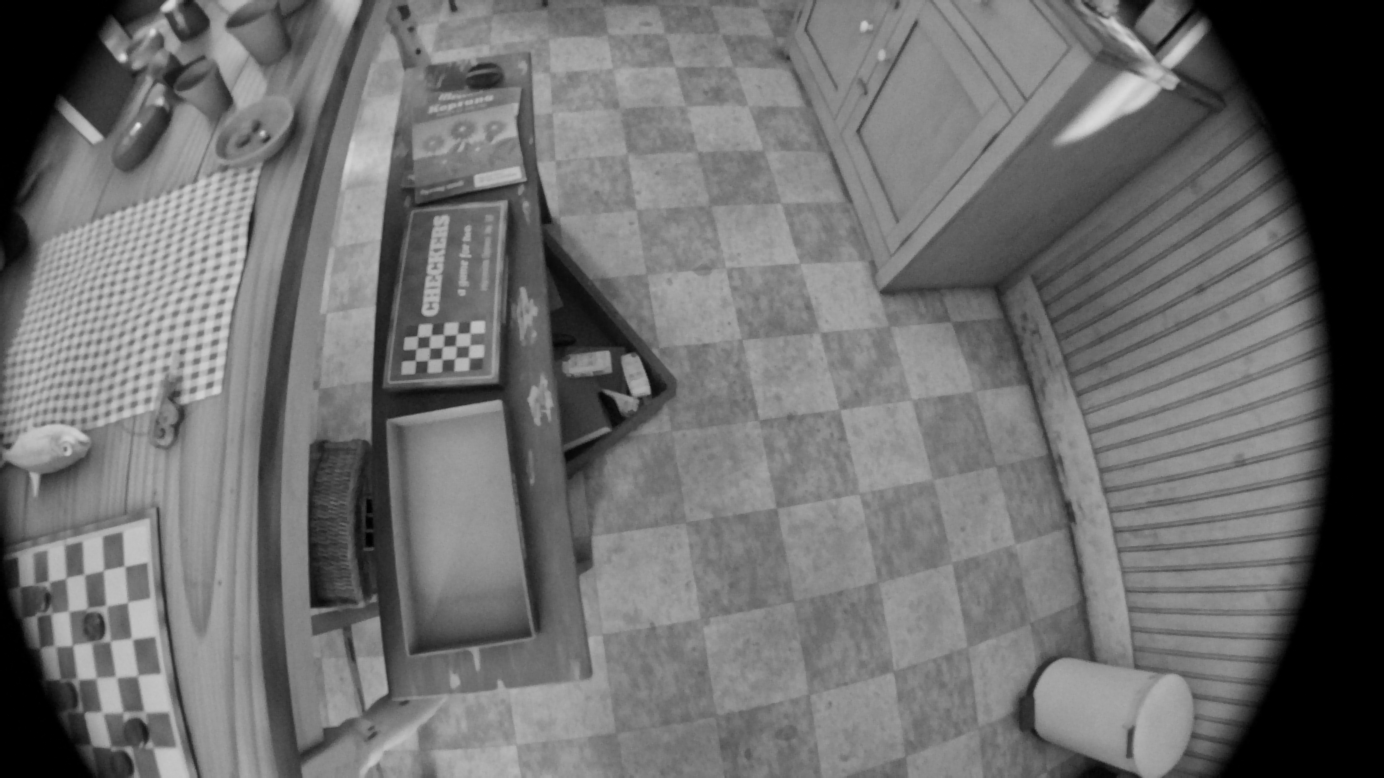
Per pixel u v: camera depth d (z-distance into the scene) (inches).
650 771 36.35
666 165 54.85
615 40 61.78
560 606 23.87
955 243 42.72
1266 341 23.11
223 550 12.55
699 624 40.41
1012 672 40.51
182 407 13.71
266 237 15.89
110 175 16.55
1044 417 48.56
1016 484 46.47
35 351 13.45
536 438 26.35
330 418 43.02
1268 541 23.16
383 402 26.23
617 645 39.39
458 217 28.68
